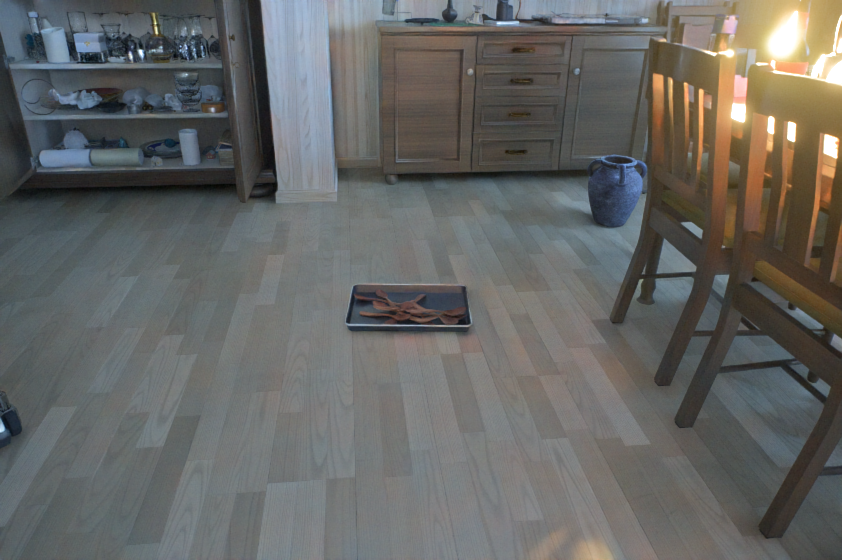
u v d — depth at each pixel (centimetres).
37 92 332.6
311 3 292.0
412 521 140.7
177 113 323.4
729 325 157.0
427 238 288.4
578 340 210.1
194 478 151.9
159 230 294.4
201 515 141.7
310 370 193.1
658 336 212.8
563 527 139.5
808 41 386.8
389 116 337.5
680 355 182.7
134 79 352.8
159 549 133.3
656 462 158.2
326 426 169.6
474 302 233.4
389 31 317.3
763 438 166.7
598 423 171.7
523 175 378.0
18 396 180.2
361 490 148.9
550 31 325.5
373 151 387.8
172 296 235.6
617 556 132.7
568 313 226.5
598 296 238.5
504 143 351.4
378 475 153.4
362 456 159.3
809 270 126.0
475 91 336.5
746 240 146.6
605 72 340.3
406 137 344.1
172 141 354.8
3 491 147.7
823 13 363.0
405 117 339.4
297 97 309.5
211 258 266.6
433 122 342.1
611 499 147.0
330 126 317.9
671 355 182.4
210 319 220.5
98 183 326.5
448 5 337.0
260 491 148.3
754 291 148.1
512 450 161.7
